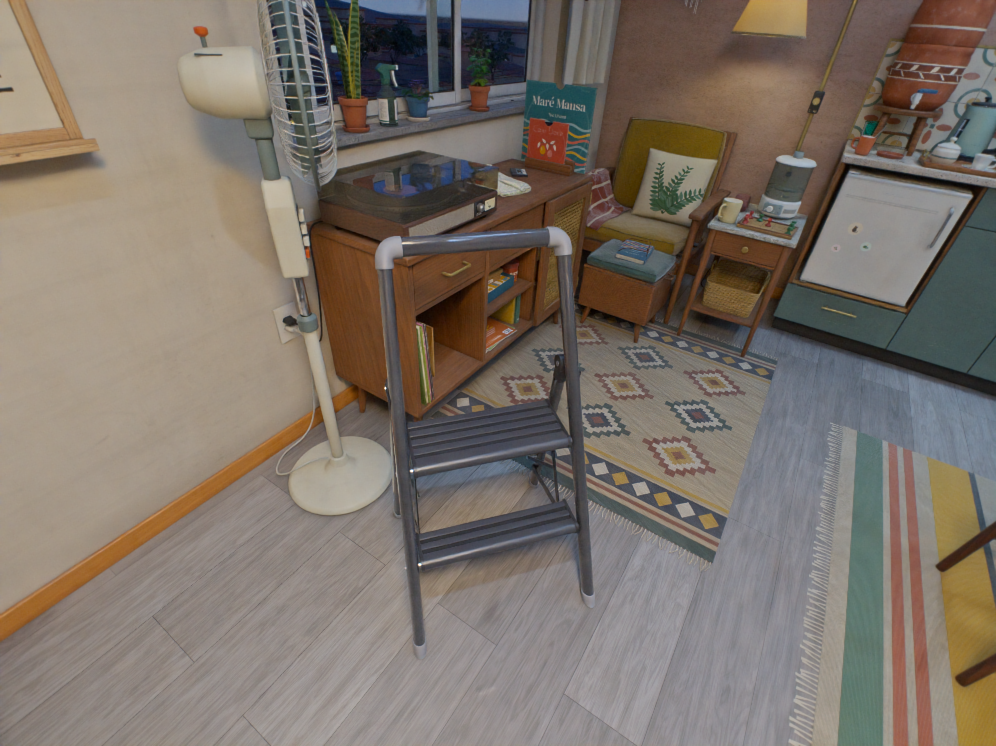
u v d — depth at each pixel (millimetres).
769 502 1586
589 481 1614
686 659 1174
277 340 1492
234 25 1072
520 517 1215
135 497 1287
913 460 1775
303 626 1191
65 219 949
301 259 1093
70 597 1214
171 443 1318
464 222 1396
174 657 1117
